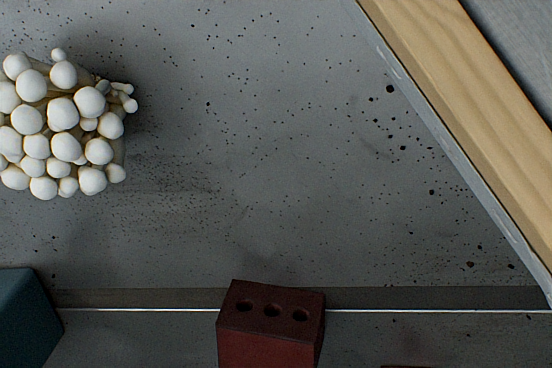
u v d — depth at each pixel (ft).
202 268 1.671
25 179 1.303
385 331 1.658
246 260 1.623
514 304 1.526
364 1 0.485
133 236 1.659
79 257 1.746
